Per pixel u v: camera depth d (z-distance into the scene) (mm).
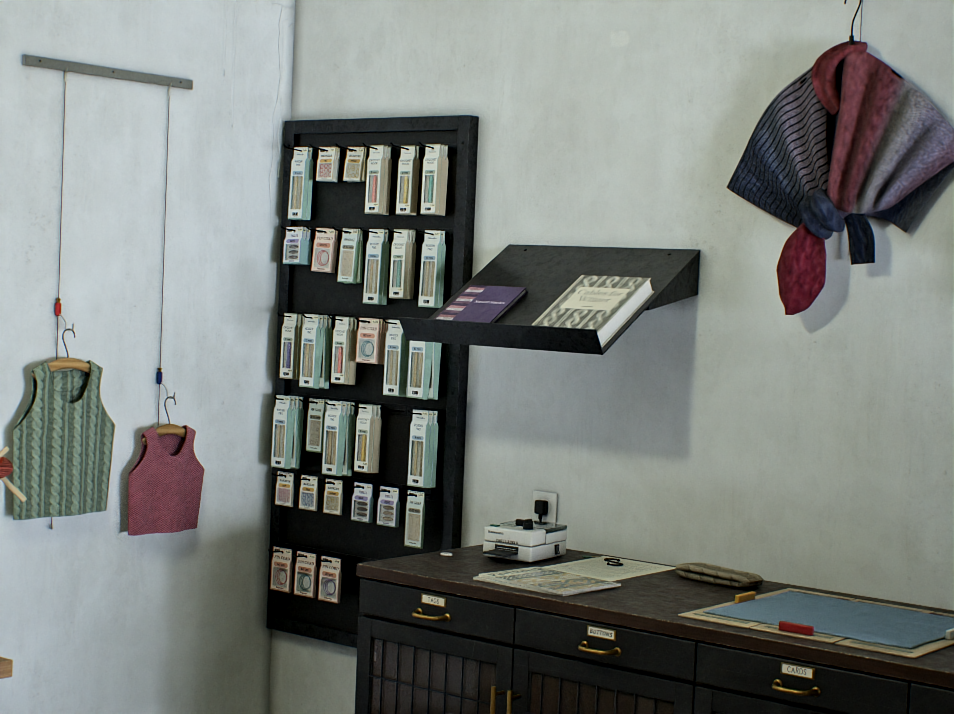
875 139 4201
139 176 5072
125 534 5115
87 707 5044
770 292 4480
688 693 3829
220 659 5449
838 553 4368
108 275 5005
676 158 4651
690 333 4630
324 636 5411
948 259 4180
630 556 4756
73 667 4995
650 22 4698
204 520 5359
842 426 4358
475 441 5089
